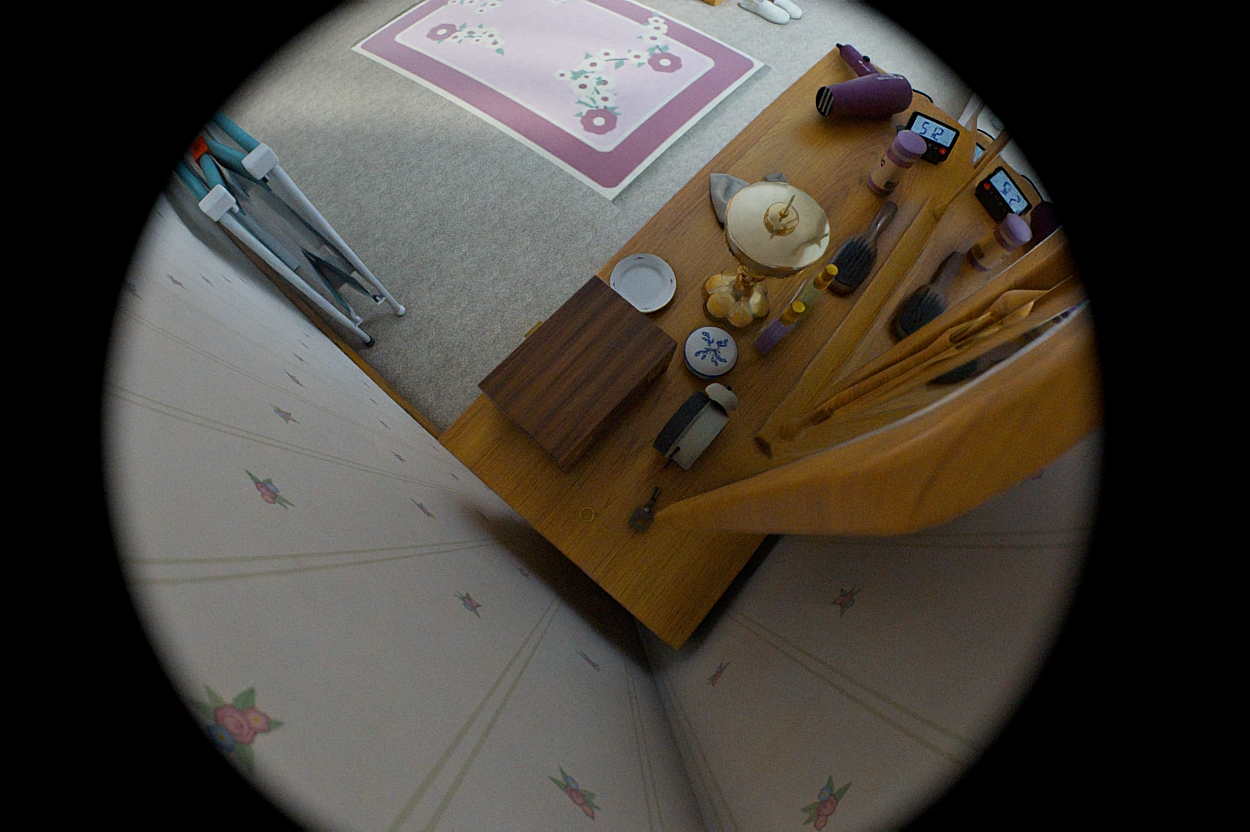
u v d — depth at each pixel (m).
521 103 1.704
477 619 0.346
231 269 0.869
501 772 0.194
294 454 0.342
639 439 0.625
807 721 0.290
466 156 1.645
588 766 0.259
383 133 1.683
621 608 1.069
